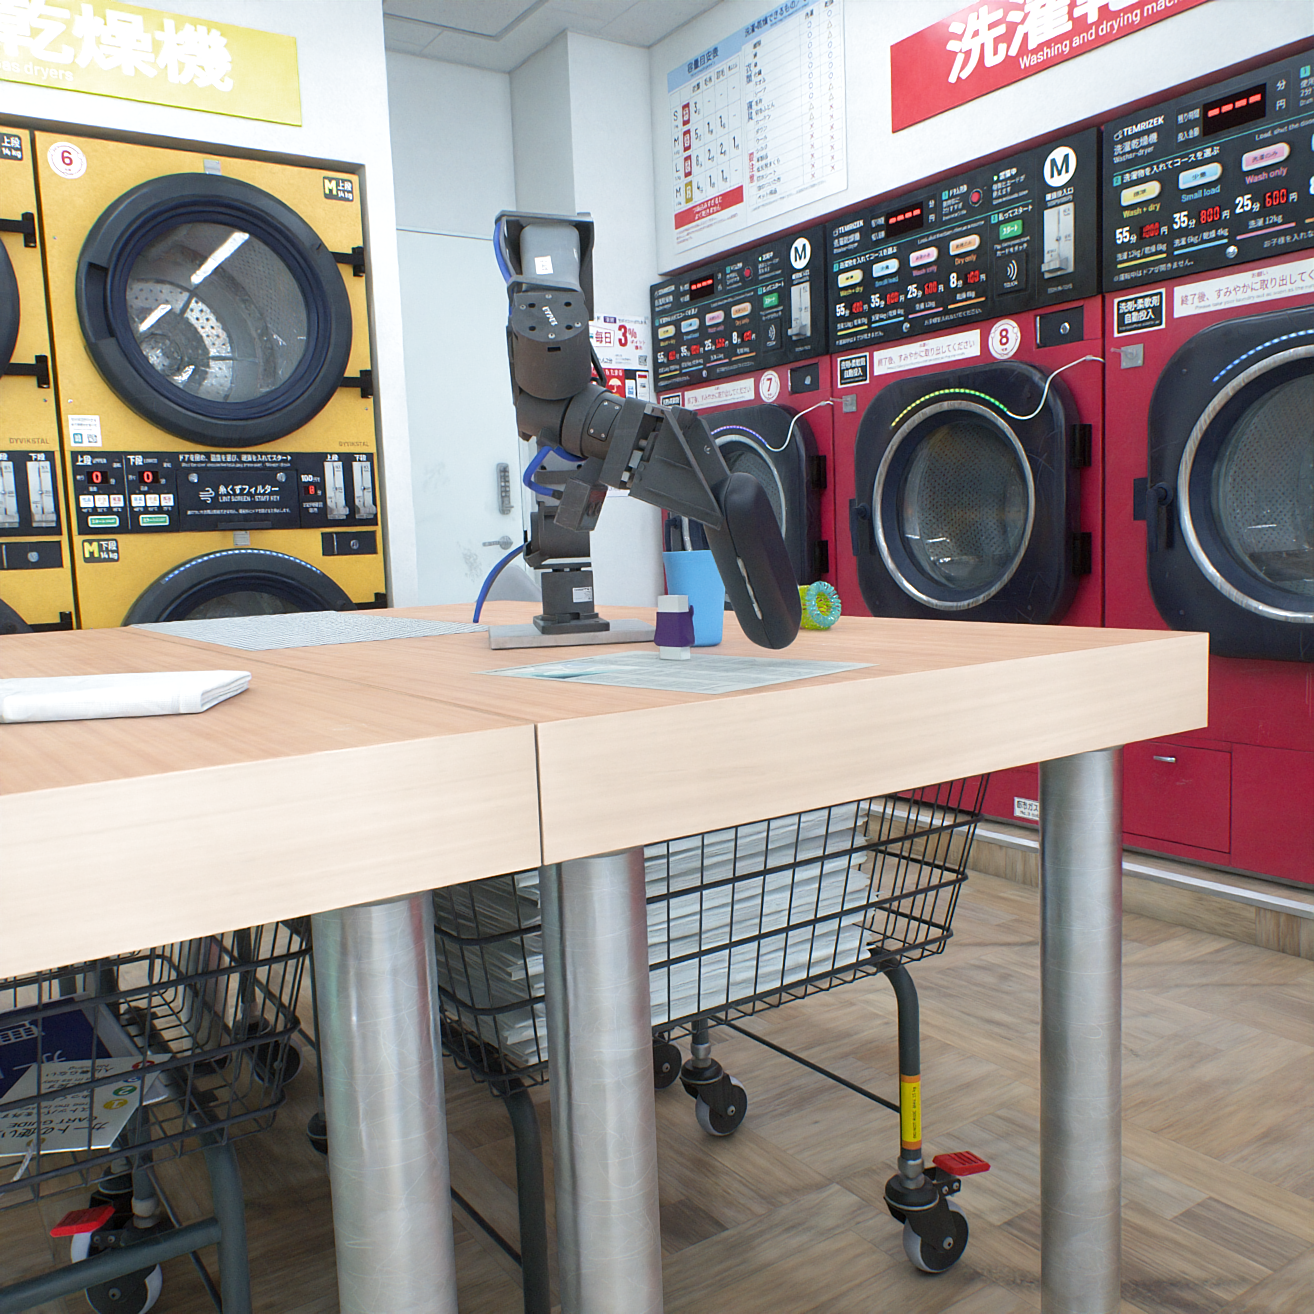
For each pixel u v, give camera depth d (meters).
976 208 2.981
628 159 4.115
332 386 3.289
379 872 0.709
